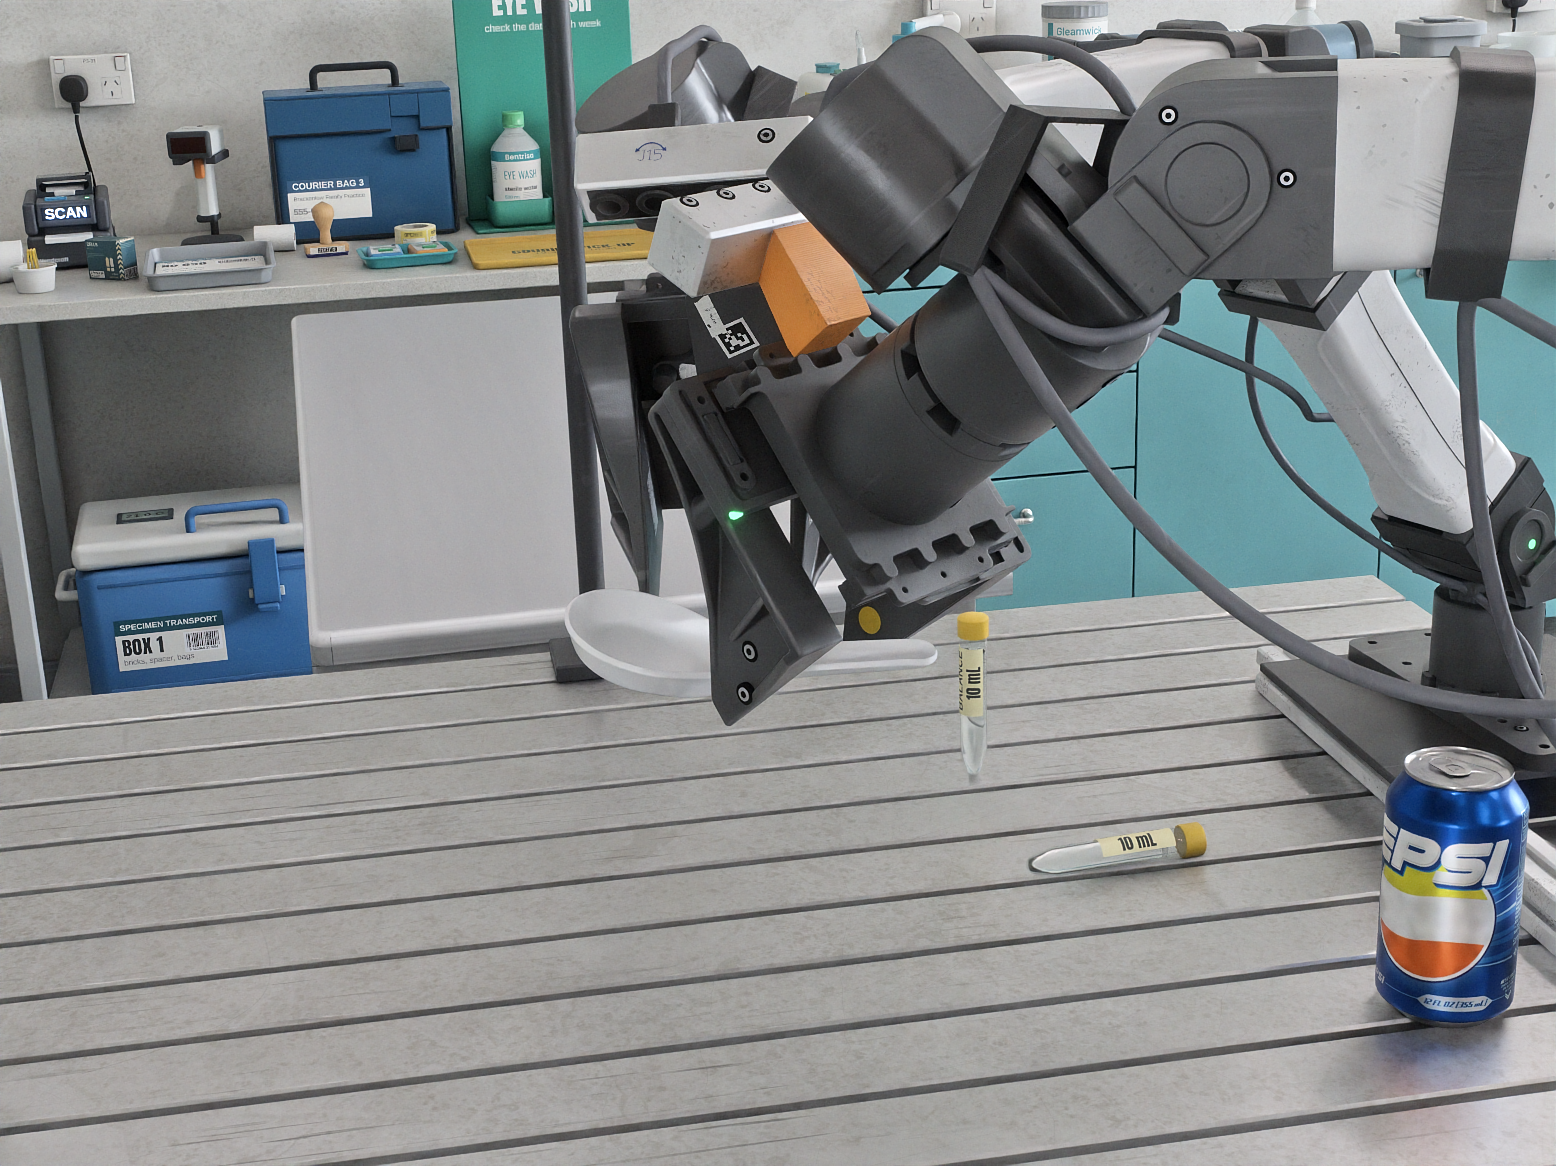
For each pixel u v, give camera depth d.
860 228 0.661
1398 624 1.531
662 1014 1.046
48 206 3.070
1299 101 0.613
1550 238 0.618
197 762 1.365
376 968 1.100
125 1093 0.994
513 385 2.309
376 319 2.678
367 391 2.305
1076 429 0.619
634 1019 1.042
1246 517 3.292
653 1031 1.031
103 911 1.171
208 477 3.528
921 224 0.654
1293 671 1.350
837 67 3.268
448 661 1.607
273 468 3.546
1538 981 1.048
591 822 1.259
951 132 0.654
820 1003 1.051
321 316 2.708
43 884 1.205
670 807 1.275
